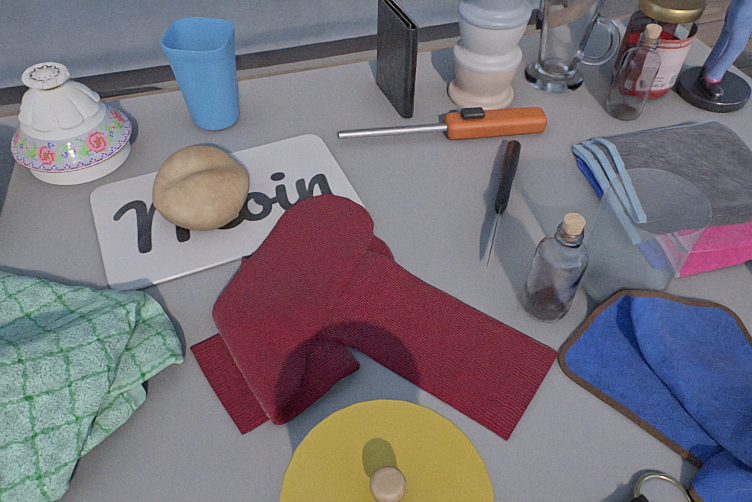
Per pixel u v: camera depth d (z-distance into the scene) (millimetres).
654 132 650
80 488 408
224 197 541
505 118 655
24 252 543
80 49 1906
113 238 551
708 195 572
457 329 495
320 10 2064
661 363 466
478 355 478
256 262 526
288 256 535
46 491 386
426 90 726
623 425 446
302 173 616
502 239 567
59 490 391
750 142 672
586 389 463
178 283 524
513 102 713
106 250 541
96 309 469
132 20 1894
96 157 590
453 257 551
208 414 444
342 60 2226
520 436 438
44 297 491
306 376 458
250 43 2067
